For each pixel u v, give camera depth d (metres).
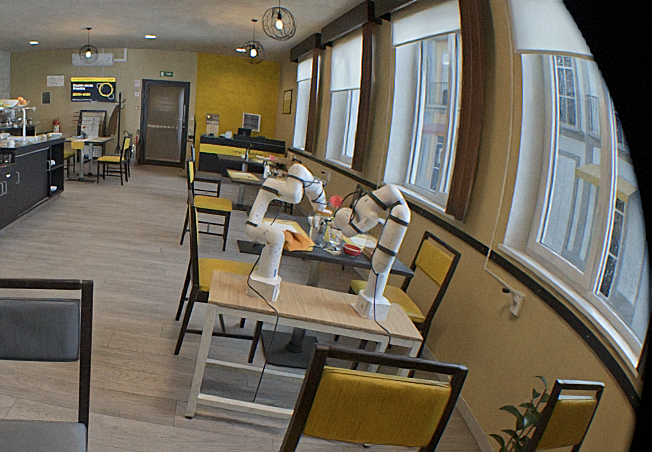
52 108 9.427
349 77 3.648
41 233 4.296
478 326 1.612
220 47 6.990
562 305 0.886
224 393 1.970
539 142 1.065
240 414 1.823
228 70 7.952
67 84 9.066
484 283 1.582
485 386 1.460
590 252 0.750
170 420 1.802
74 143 6.688
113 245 3.980
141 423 1.787
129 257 3.688
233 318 2.683
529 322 1.148
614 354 0.475
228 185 7.550
